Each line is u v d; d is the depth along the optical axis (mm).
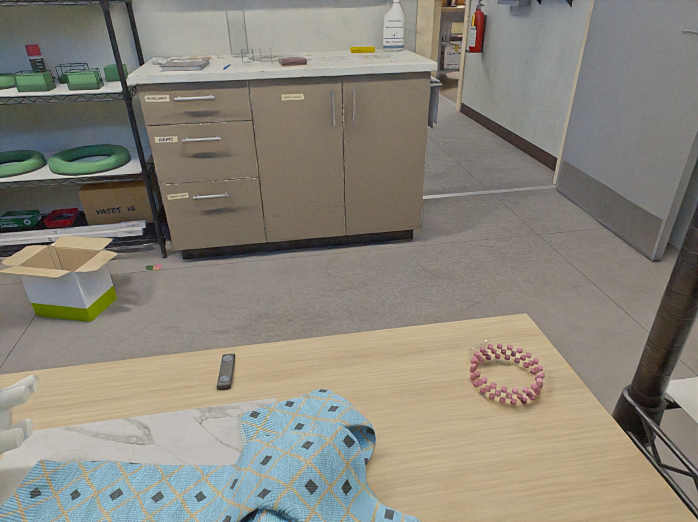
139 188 2502
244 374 459
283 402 414
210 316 2063
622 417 433
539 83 3606
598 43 2661
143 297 2198
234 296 2191
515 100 3975
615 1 2508
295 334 1946
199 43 2462
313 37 2530
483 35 4434
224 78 2025
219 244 2407
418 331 510
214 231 2369
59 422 414
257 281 2297
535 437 391
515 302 2110
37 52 2191
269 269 2391
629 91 2450
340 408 391
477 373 430
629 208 2508
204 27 2432
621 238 2602
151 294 2218
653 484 354
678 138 2168
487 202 3054
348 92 2150
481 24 4345
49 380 458
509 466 368
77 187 2713
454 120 4832
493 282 2251
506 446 384
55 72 2428
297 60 2125
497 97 4280
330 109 2173
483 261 2420
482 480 358
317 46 2554
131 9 2317
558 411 414
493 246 2553
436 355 477
